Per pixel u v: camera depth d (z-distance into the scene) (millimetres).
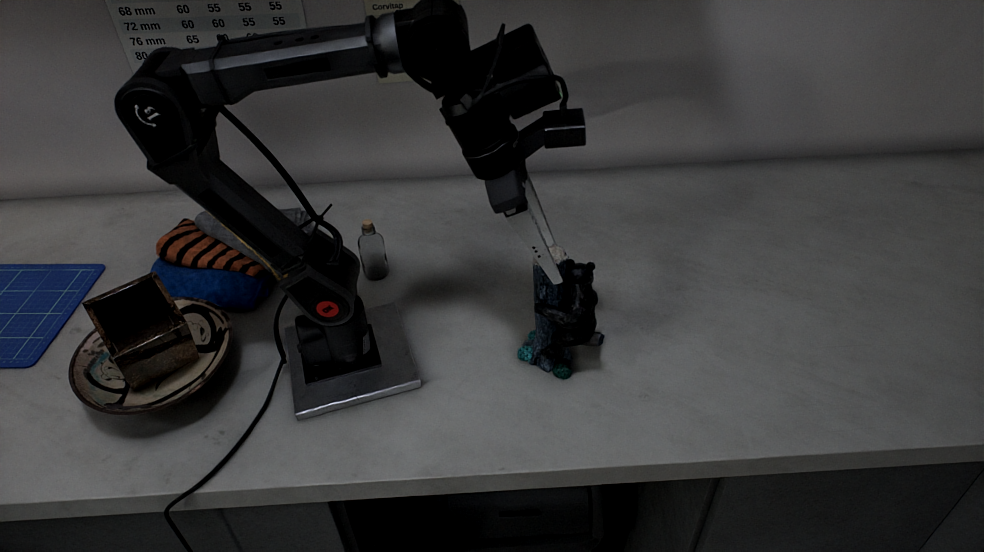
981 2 1091
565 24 1080
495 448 795
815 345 905
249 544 883
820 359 886
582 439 801
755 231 1100
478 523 1223
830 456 781
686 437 799
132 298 840
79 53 1070
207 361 884
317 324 833
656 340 921
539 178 1241
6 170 1201
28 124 1145
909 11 1095
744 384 857
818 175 1221
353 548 942
